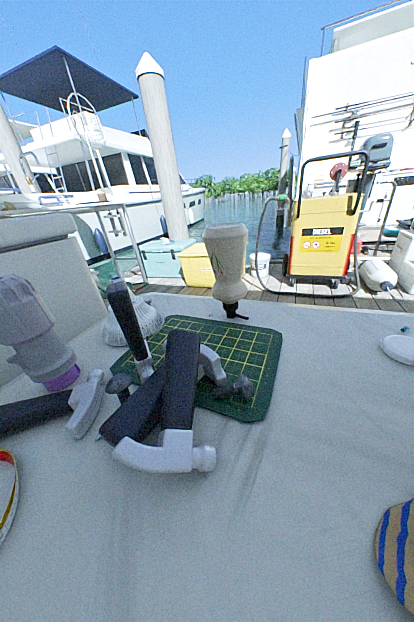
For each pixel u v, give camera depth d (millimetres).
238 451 193
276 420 214
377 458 176
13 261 414
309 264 1760
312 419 211
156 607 124
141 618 121
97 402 248
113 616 123
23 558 148
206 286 2103
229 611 120
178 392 194
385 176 3181
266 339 327
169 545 145
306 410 220
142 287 2319
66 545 151
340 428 201
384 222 2252
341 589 122
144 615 122
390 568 123
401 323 328
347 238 1565
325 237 1615
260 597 123
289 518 151
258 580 128
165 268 2445
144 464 152
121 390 222
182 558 140
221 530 149
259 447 194
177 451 166
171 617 120
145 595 128
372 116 3279
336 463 177
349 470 171
